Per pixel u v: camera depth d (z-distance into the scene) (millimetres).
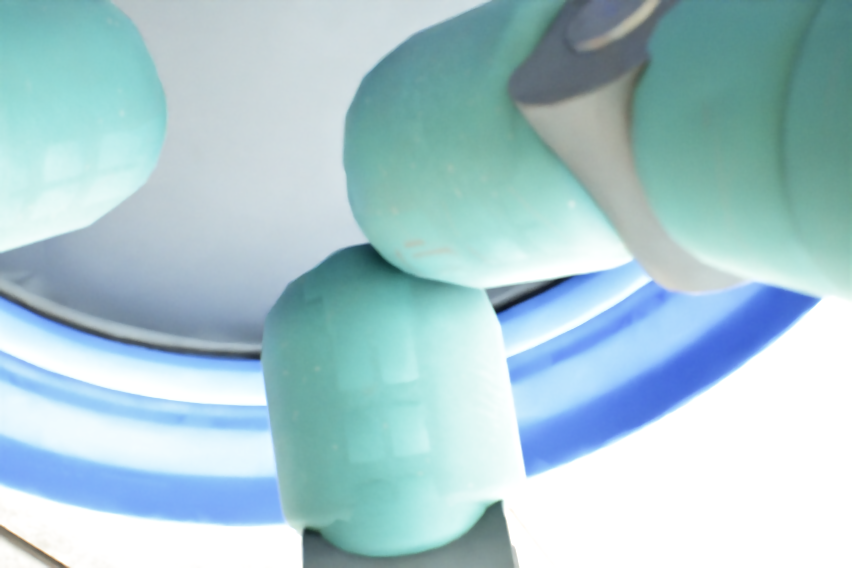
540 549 2107
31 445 167
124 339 181
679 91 50
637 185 58
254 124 150
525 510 1962
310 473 79
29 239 75
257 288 179
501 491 80
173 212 161
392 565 76
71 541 235
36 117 67
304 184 161
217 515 178
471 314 82
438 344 79
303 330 80
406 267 78
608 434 185
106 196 78
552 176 62
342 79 147
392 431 77
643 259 64
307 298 81
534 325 193
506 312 195
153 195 157
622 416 186
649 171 54
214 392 185
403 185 71
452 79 67
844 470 2179
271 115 150
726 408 1846
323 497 78
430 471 77
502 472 80
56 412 171
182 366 184
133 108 76
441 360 79
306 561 77
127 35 77
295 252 173
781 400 1874
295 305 82
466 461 78
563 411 193
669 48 52
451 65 67
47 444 169
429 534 76
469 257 73
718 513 2171
